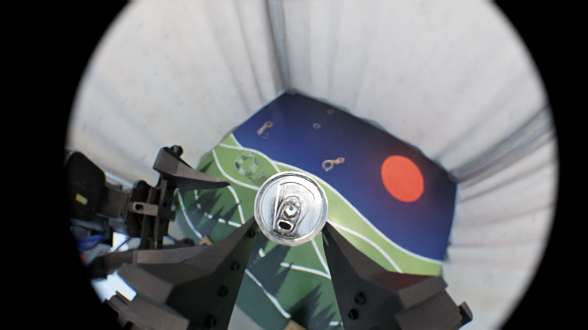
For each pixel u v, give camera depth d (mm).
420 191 473
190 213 452
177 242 260
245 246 70
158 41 176
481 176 351
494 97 187
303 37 489
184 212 453
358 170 529
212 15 248
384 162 543
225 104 550
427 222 411
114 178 200
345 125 646
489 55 134
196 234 413
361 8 276
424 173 510
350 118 671
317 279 353
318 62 565
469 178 398
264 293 329
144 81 215
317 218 94
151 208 75
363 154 564
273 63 623
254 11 343
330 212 456
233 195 492
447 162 495
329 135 617
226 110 576
